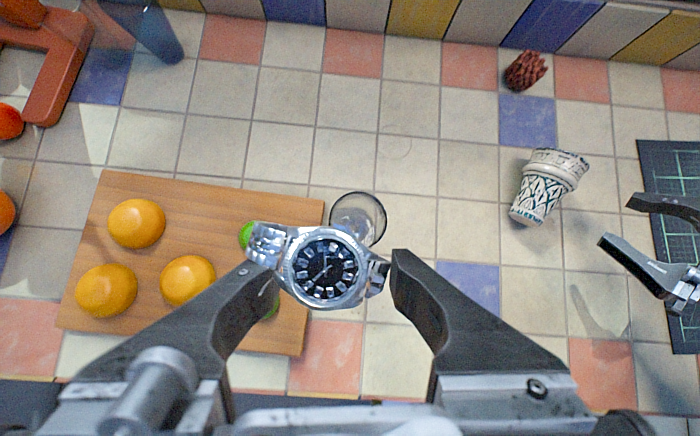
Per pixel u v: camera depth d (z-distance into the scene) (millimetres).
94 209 402
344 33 497
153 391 66
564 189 403
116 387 76
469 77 496
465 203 456
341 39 494
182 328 96
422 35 496
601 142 490
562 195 409
